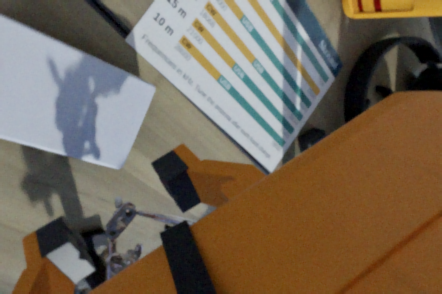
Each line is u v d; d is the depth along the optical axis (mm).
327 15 379
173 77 299
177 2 281
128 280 90
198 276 81
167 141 316
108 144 259
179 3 283
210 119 335
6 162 249
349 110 430
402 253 79
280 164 409
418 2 322
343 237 83
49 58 220
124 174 302
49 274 117
